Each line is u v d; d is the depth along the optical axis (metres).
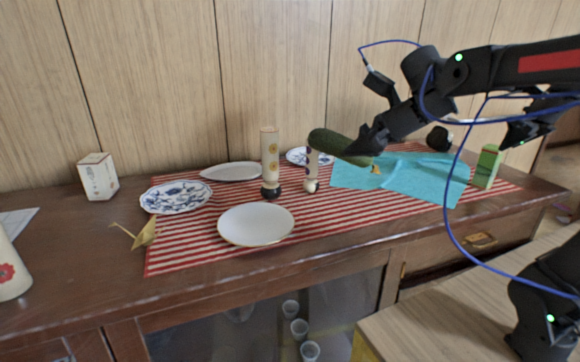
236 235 0.547
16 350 0.394
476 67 0.392
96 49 0.669
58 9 0.618
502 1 1.013
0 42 0.607
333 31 0.847
